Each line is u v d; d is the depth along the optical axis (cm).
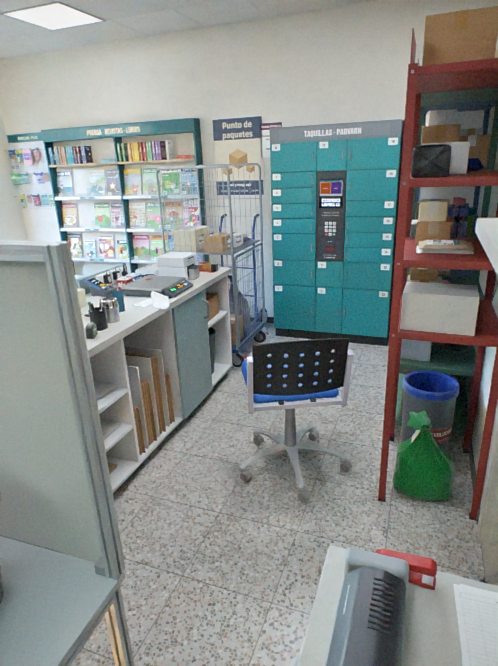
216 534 220.3
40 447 102.4
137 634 175.1
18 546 115.7
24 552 113.8
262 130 434.2
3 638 93.1
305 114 416.9
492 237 60.1
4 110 527.8
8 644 91.9
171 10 371.7
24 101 514.6
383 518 225.5
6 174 543.8
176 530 223.8
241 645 169.5
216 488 251.3
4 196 543.9
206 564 204.2
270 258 475.0
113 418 255.0
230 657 165.5
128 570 202.9
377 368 383.3
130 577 199.4
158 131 455.5
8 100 521.4
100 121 490.3
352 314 422.8
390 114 393.3
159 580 197.4
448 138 233.5
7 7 348.8
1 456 108.1
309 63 401.9
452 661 85.3
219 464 271.0
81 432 92.1
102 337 219.5
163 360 292.5
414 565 99.2
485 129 335.6
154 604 186.7
